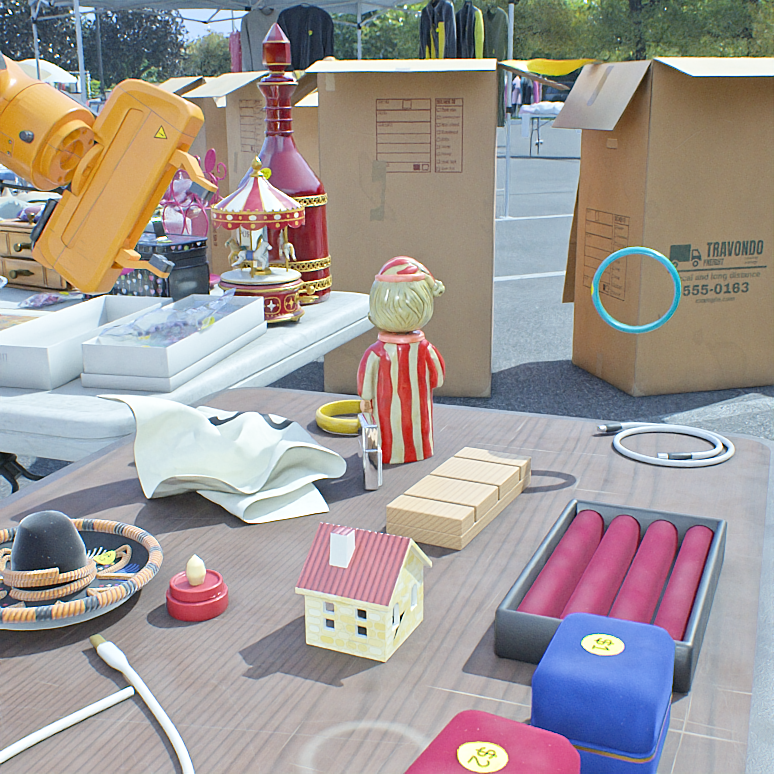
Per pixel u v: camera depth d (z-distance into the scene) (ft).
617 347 12.729
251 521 2.613
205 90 16.484
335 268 12.253
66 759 1.686
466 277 12.108
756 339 12.662
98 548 2.417
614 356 12.826
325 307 5.318
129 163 3.117
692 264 12.192
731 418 11.600
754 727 1.757
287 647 2.025
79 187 3.142
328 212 12.089
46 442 3.562
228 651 2.012
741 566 2.357
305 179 5.261
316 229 5.320
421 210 11.969
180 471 2.802
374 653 1.973
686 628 1.947
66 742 1.730
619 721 1.551
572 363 14.046
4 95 3.109
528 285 19.886
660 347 12.355
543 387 12.897
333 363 12.561
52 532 2.168
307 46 27.978
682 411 11.872
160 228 5.280
